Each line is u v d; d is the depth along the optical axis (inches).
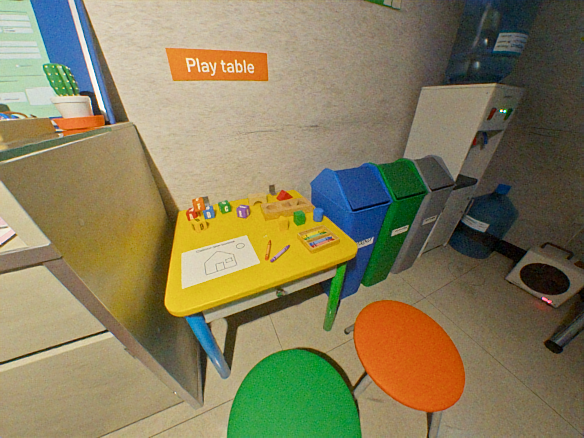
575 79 32.00
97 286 11.27
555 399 23.06
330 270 23.82
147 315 16.55
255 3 22.79
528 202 41.89
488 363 27.37
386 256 36.51
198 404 23.18
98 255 12.04
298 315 35.75
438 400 16.50
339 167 41.09
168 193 29.97
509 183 44.40
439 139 36.62
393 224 31.40
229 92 26.64
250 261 21.11
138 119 23.97
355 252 22.30
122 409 17.72
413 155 42.52
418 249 41.52
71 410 14.98
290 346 30.95
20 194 7.71
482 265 45.21
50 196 9.26
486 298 37.22
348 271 33.34
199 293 17.52
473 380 25.68
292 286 22.28
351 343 31.10
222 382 26.60
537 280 37.39
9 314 9.50
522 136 40.48
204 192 32.26
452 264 45.89
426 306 36.39
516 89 29.96
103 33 19.04
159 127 25.34
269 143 32.62
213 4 21.37
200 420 22.97
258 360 29.16
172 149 27.27
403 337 21.61
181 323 24.91
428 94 36.44
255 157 32.86
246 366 28.43
